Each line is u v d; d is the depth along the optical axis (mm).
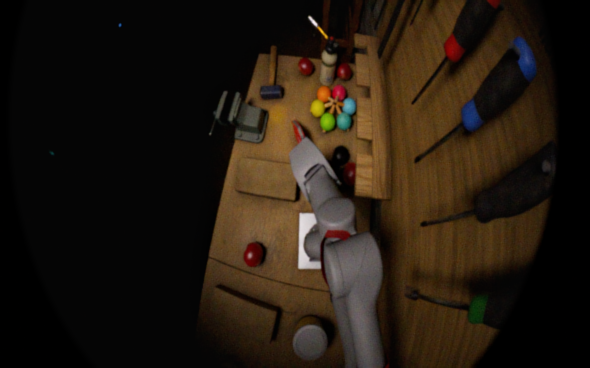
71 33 2455
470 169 165
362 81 553
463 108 143
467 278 120
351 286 187
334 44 660
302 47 2146
